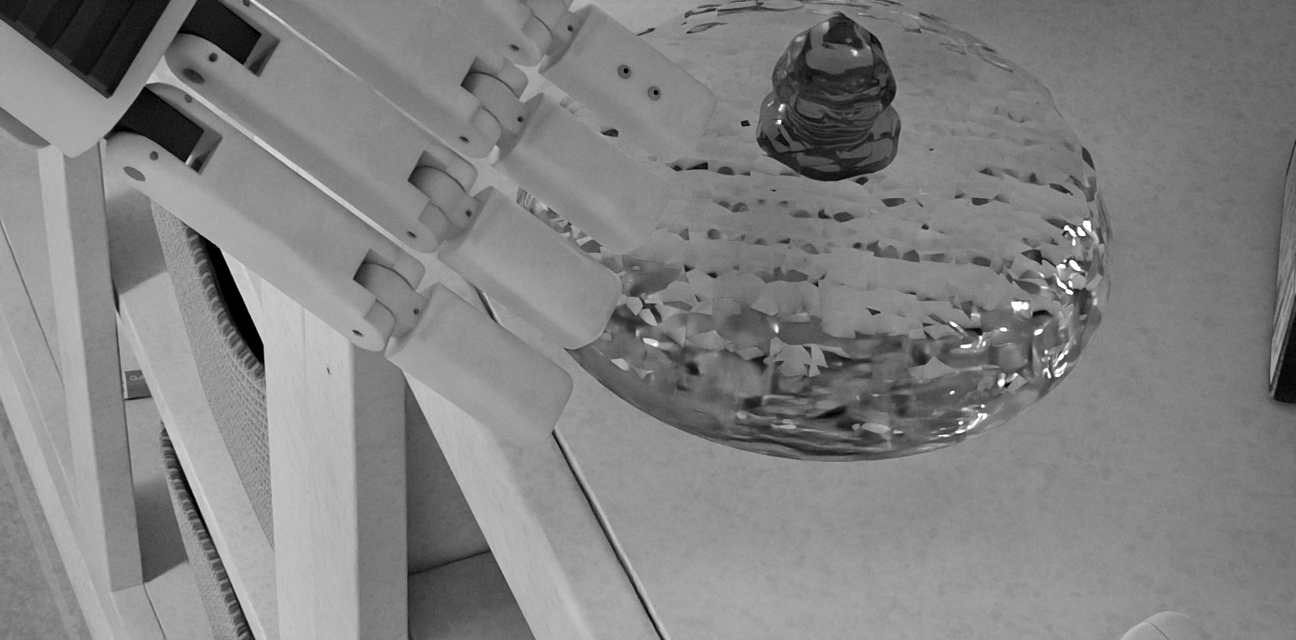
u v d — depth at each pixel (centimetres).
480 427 78.9
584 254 54.3
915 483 78.2
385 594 107.4
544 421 53.2
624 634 74.7
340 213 52.1
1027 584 76.3
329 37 53.3
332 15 52.8
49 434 173.6
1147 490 78.4
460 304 52.9
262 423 126.6
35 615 182.1
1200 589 76.4
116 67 49.4
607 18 55.5
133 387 174.6
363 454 101.8
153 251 153.3
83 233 147.3
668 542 76.6
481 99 54.1
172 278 139.9
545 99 54.6
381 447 101.9
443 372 52.7
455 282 82.0
